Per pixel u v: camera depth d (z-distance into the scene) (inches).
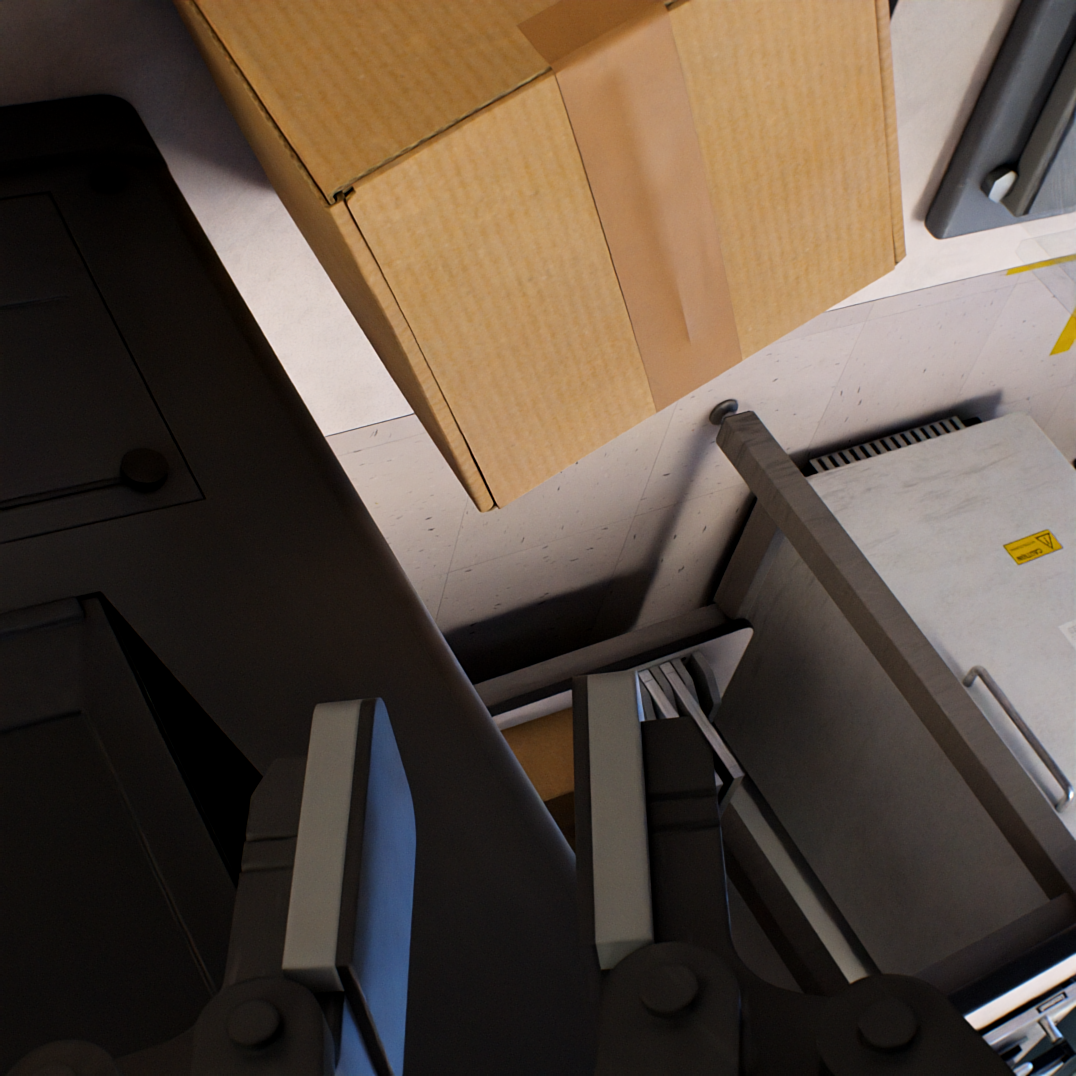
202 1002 8.94
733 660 99.81
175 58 13.76
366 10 10.74
